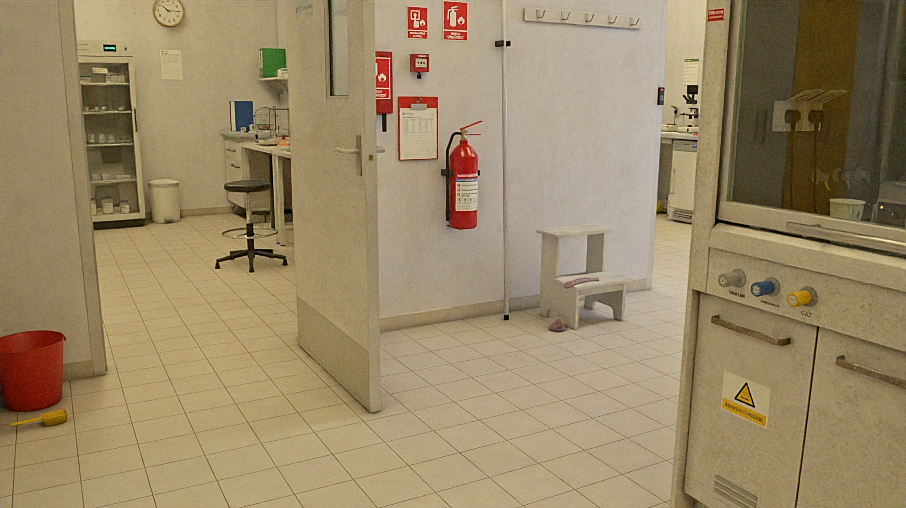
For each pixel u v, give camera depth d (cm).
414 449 262.7
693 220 196.1
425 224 395.7
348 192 289.2
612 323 411.8
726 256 186.6
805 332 172.4
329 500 228.6
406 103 376.2
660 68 456.4
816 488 173.4
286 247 613.8
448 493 233.4
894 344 149.9
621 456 258.1
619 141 450.6
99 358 327.0
